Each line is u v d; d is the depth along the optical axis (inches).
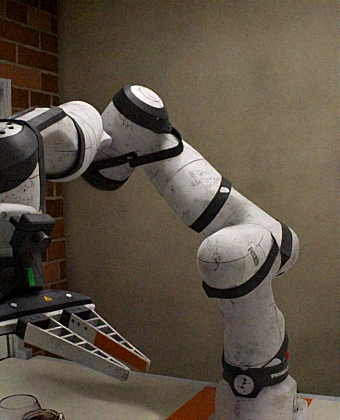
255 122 59.74
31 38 67.64
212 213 36.41
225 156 61.67
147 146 37.64
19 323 17.62
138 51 66.50
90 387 46.20
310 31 56.11
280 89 58.14
